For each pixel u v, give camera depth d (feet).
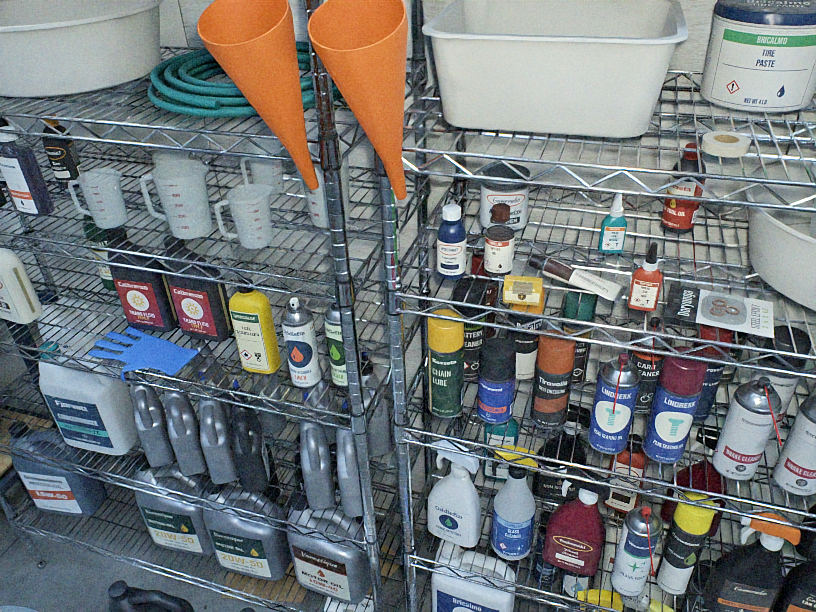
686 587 4.168
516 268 4.817
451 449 3.782
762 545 3.736
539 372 3.573
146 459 5.586
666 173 2.513
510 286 3.096
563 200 4.405
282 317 3.903
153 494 5.164
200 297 4.330
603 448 3.566
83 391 4.995
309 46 2.709
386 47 2.134
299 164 2.896
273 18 2.481
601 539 4.138
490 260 3.288
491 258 3.277
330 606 5.676
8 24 4.149
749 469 3.344
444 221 3.191
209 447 4.852
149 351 4.483
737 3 2.984
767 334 2.874
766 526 3.633
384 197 2.989
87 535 7.151
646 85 2.621
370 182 4.663
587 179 4.272
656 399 3.369
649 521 3.858
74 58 3.514
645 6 3.176
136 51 3.756
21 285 4.679
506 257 3.263
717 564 3.989
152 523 5.808
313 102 3.283
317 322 5.769
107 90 3.723
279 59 2.347
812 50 2.842
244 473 4.872
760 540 3.750
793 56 2.846
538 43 2.621
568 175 4.298
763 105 2.983
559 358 3.456
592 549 4.163
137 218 5.762
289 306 3.898
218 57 2.307
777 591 3.838
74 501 6.203
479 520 4.474
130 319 4.663
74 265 6.386
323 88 2.791
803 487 3.264
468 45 2.704
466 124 2.942
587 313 3.735
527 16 3.345
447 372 3.649
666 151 4.016
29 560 6.916
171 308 4.608
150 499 5.618
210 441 4.828
